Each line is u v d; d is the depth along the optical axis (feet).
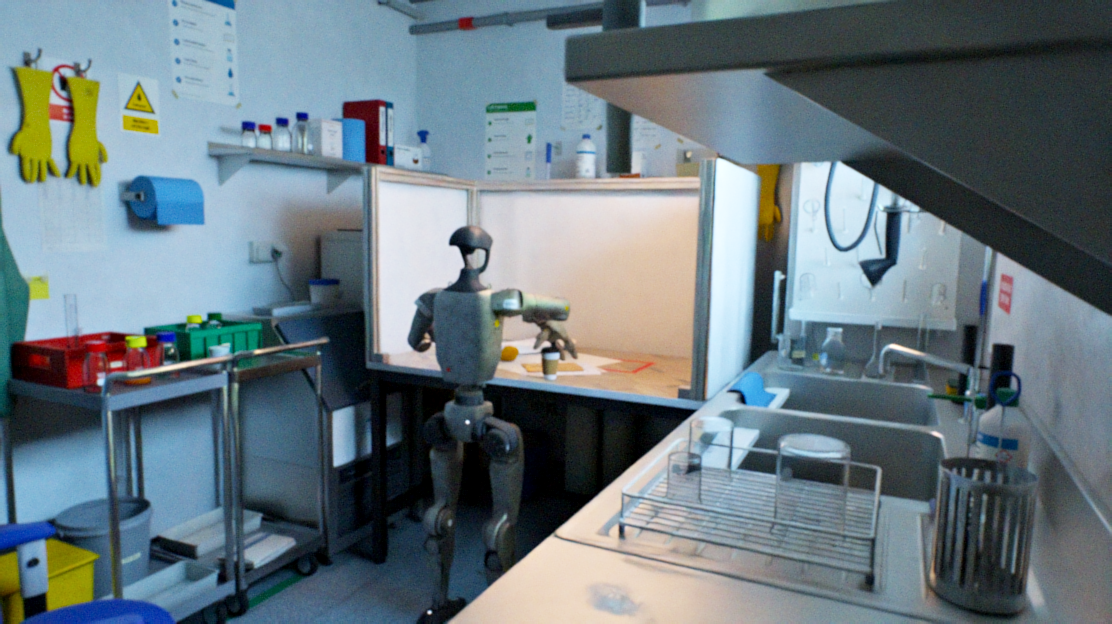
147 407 8.717
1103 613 2.598
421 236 9.918
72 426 7.932
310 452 8.989
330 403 8.836
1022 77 0.837
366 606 8.266
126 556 7.355
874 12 0.866
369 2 11.712
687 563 2.984
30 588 5.698
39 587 5.743
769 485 3.994
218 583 7.722
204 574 7.669
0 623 4.337
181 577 7.766
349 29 11.345
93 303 8.042
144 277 8.563
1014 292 5.526
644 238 9.864
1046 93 0.828
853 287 8.039
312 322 9.502
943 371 7.542
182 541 8.346
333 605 8.273
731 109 1.243
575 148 11.769
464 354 7.225
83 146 7.720
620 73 1.010
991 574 2.755
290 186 10.490
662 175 11.172
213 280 9.427
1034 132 0.837
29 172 7.273
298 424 9.028
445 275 10.499
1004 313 5.953
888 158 1.967
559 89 11.783
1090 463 3.119
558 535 3.236
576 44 1.033
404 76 12.650
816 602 2.695
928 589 2.859
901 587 2.871
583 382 8.001
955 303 7.630
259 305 10.137
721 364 7.729
